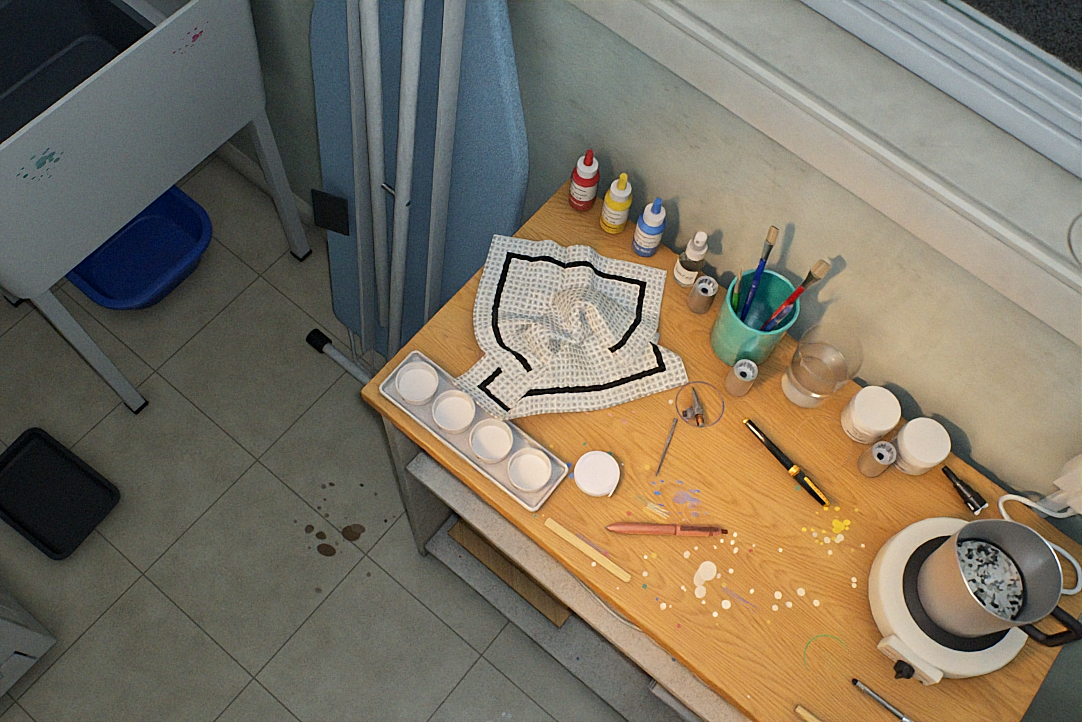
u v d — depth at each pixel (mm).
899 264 1040
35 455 2024
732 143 1076
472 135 1279
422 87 1278
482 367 1193
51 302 1637
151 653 1889
